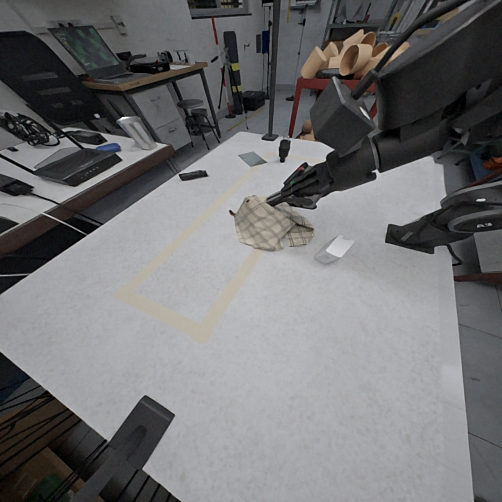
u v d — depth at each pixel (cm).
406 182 43.6
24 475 47.9
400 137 14.1
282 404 19.7
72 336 24.8
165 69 121.6
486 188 20.8
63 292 29.0
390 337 23.4
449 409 19.2
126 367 22.4
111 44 121.6
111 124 144.3
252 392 20.5
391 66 11.4
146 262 32.0
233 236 35.0
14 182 35.6
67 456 59.8
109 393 20.9
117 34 121.7
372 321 24.6
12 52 86.7
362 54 51.3
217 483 16.6
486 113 11.0
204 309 26.5
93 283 29.8
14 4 86.1
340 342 23.2
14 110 101.1
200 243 34.2
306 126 98.4
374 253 31.4
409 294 26.7
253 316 25.6
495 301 85.5
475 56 9.3
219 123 239.6
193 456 17.6
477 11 8.3
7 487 46.8
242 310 26.2
